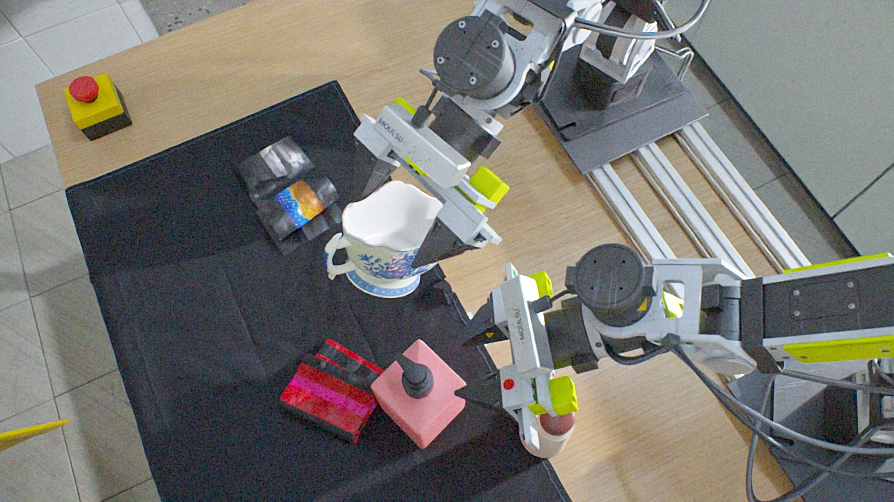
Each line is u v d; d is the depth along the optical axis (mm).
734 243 950
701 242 936
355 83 1060
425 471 814
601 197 971
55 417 1658
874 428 666
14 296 1792
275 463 816
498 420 840
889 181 1575
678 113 999
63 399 1678
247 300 904
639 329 575
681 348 579
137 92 1049
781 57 1733
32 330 1753
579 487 809
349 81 1062
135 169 989
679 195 947
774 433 793
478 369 869
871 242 1707
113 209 960
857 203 1698
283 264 927
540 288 676
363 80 1063
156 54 1081
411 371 682
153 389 850
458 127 621
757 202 944
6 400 1674
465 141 625
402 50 1089
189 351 874
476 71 537
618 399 855
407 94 1052
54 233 1874
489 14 535
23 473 1600
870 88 1517
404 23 1114
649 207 973
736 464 822
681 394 858
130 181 980
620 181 956
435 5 1131
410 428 716
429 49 1091
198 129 1021
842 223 1776
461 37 541
